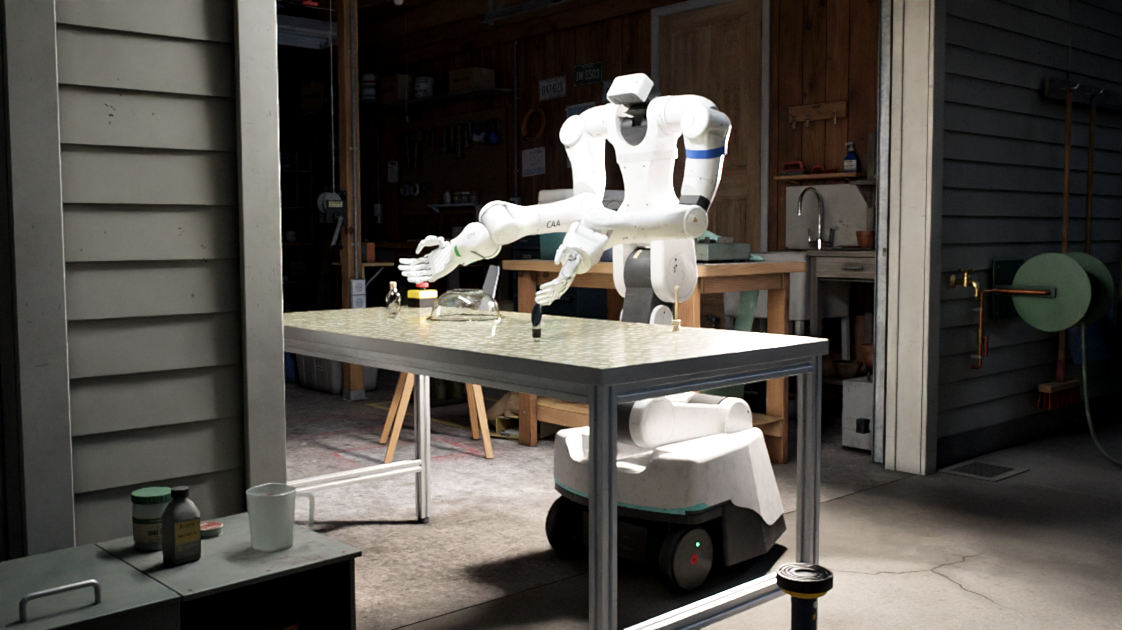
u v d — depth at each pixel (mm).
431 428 5160
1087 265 4383
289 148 10498
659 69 6701
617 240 2631
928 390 4104
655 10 6679
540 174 7658
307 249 10496
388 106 8712
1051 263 4272
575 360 1949
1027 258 4691
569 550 3104
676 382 1983
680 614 2061
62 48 1989
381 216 9350
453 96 8083
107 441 2085
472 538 3303
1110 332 5077
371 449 4666
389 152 9229
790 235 5976
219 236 2212
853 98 5623
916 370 4123
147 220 2114
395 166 9159
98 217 2051
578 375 1878
